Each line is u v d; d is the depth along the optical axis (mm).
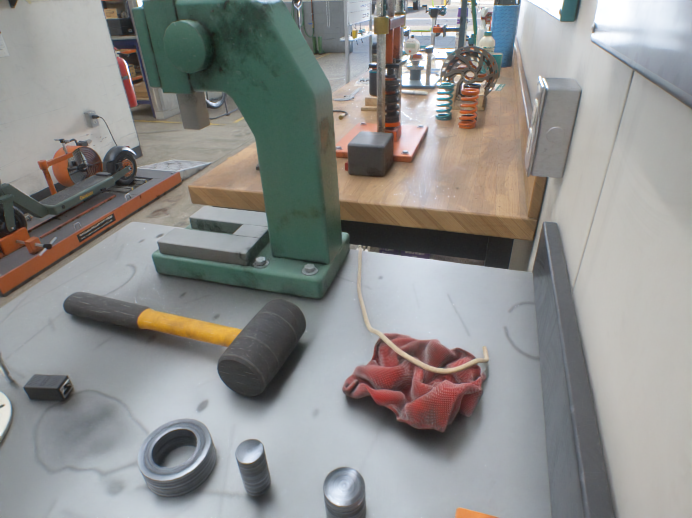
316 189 526
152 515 341
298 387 449
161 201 3102
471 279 603
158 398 442
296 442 394
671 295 228
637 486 236
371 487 356
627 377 273
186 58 469
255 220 655
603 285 348
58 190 3231
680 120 243
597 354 339
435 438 393
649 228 269
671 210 241
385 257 659
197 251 597
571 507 282
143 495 355
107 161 2921
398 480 360
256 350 423
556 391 371
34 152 3017
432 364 444
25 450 393
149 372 473
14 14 2754
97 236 2663
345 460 378
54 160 2751
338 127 1279
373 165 920
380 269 632
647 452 230
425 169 966
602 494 264
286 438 398
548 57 903
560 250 508
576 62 583
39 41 2939
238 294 590
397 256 660
